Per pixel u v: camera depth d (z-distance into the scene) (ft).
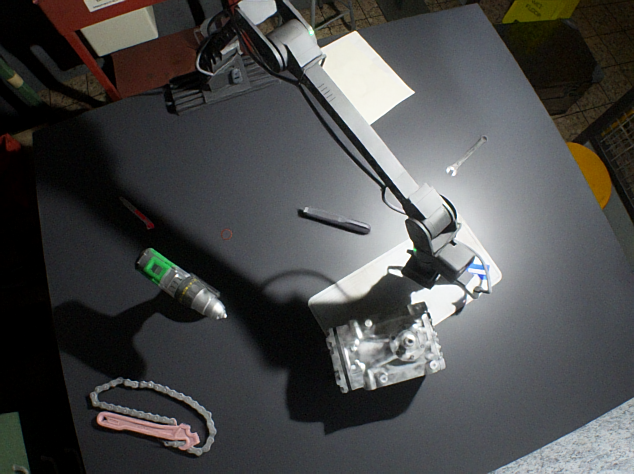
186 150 3.555
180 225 3.351
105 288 3.194
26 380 4.976
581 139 5.714
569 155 3.552
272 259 3.267
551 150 3.565
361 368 2.590
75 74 7.152
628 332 3.078
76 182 3.471
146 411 2.920
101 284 3.203
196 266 3.250
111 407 2.882
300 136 3.592
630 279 3.209
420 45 3.901
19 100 6.151
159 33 7.029
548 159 3.537
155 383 2.982
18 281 5.375
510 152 3.554
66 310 3.138
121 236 3.323
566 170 3.506
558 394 2.947
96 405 2.884
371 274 3.223
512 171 3.499
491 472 2.784
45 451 3.579
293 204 3.404
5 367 5.019
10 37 5.822
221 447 2.852
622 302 3.152
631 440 2.297
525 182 3.468
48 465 3.538
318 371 3.016
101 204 3.408
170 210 3.390
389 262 3.251
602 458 2.264
